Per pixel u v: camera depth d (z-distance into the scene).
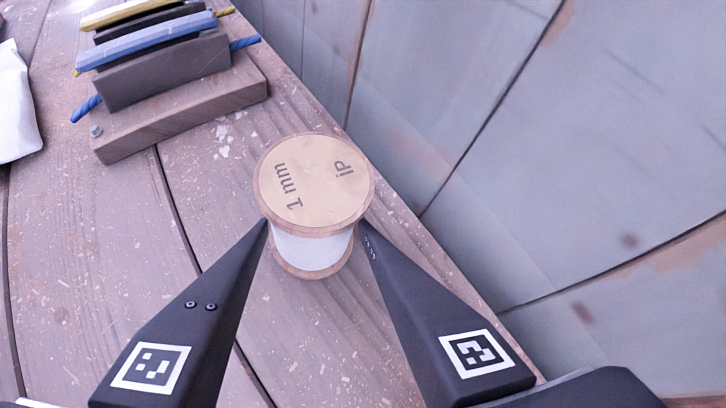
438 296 0.085
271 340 0.176
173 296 0.176
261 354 0.170
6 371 0.110
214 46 0.233
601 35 0.110
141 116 0.215
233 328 0.079
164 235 0.197
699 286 0.106
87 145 0.220
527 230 0.207
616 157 0.130
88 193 0.197
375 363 0.180
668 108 0.097
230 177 0.235
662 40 0.087
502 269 0.248
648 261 0.131
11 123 0.180
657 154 0.110
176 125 0.237
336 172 0.152
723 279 0.093
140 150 0.230
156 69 0.211
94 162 0.213
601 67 0.117
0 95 0.190
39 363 0.122
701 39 0.073
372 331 0.192
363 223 0.156
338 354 0.180
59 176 0.197
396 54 0.238
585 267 0.173
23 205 0.174
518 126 0.178
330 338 0.185
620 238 0.143
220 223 0.212
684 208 0.105
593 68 0.121
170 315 0.065
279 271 0.203
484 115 0.196
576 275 0.182
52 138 0.215
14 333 0.127
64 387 0.121
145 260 0.183
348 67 0.306
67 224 0.179
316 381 0.168
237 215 0.219
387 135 0.305
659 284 0.128
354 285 0.208
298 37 0.366
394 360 0.183
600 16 0.105
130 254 0.182
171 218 0.205
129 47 0.187
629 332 0.154
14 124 0.181
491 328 0.069
